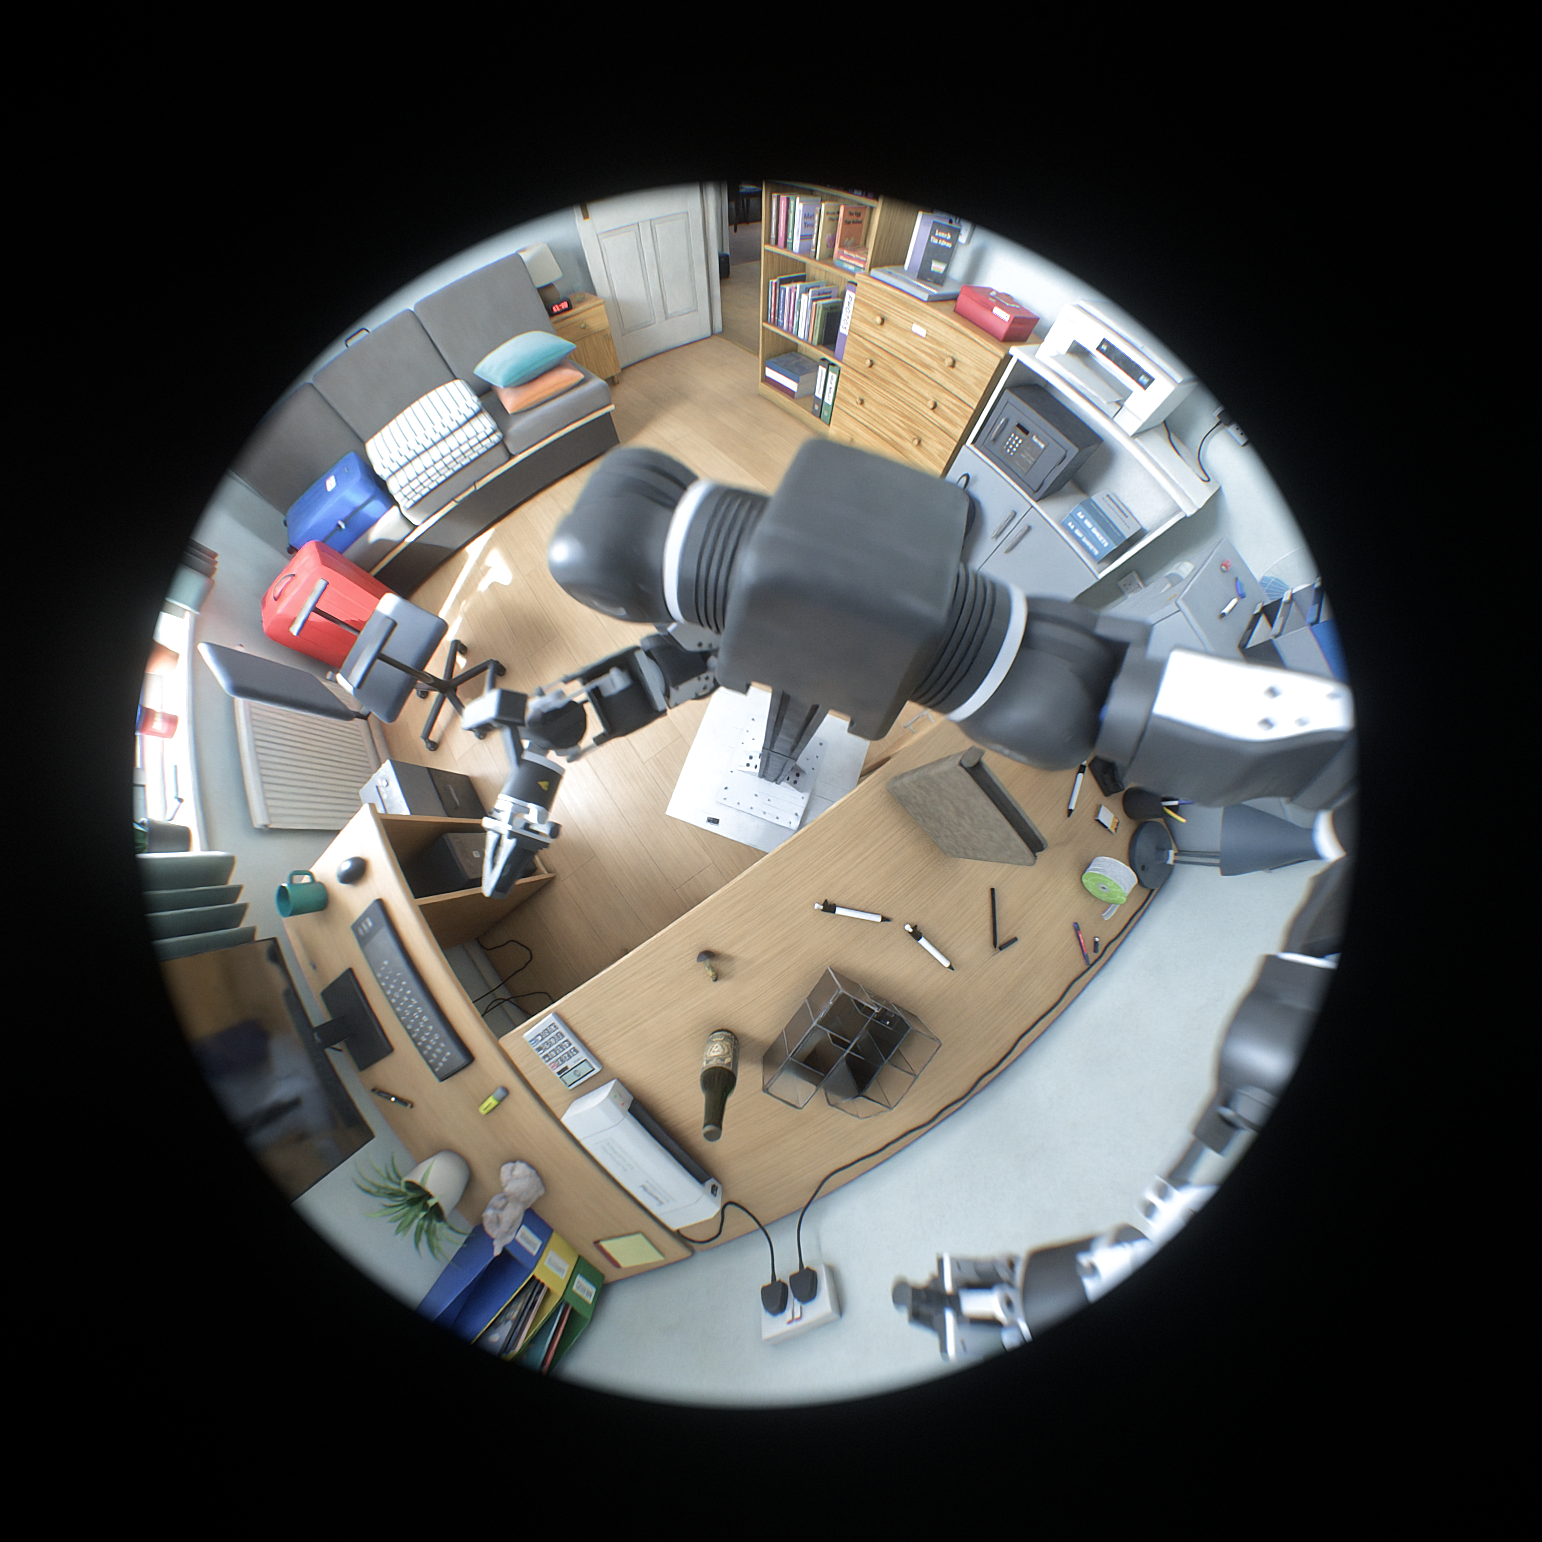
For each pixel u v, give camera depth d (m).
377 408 0.927
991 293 0.577
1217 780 0.112
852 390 1.163
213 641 0.648
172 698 0.510
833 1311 0.306
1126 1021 0.458
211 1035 0.279
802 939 0.602
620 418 1.632
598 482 0.168
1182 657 0.122
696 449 1.583
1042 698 0.164
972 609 0.160
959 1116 0.551
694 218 0.964
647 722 0.392
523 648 1.449
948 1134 0.529
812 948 0.600
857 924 0.604
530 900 1.329
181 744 0.491
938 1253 0.332
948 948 0.597
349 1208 0.359
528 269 0.878
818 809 0.894
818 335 1.115
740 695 0.926
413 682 0.971
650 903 1.330
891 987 0.590
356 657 0.946
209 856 0.420
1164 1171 0.071
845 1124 0.558
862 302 0.797
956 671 0.176
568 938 1.313
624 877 1.340
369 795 0.945
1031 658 0.166
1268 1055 0.059
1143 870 0.582
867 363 0.986
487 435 1.084
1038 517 0.963
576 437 1.372
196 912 0.353
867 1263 0.372
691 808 0.895
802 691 0.240
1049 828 0.620
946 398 0.909
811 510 0.138
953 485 0.141
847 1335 0.272
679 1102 0.566
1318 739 0.070
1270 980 0.073
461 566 1.514
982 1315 0.075
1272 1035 0.061
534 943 1.310
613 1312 0.428
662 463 0.170
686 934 0.603
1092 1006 0.543
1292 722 0.078
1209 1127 0.067
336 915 0.600
